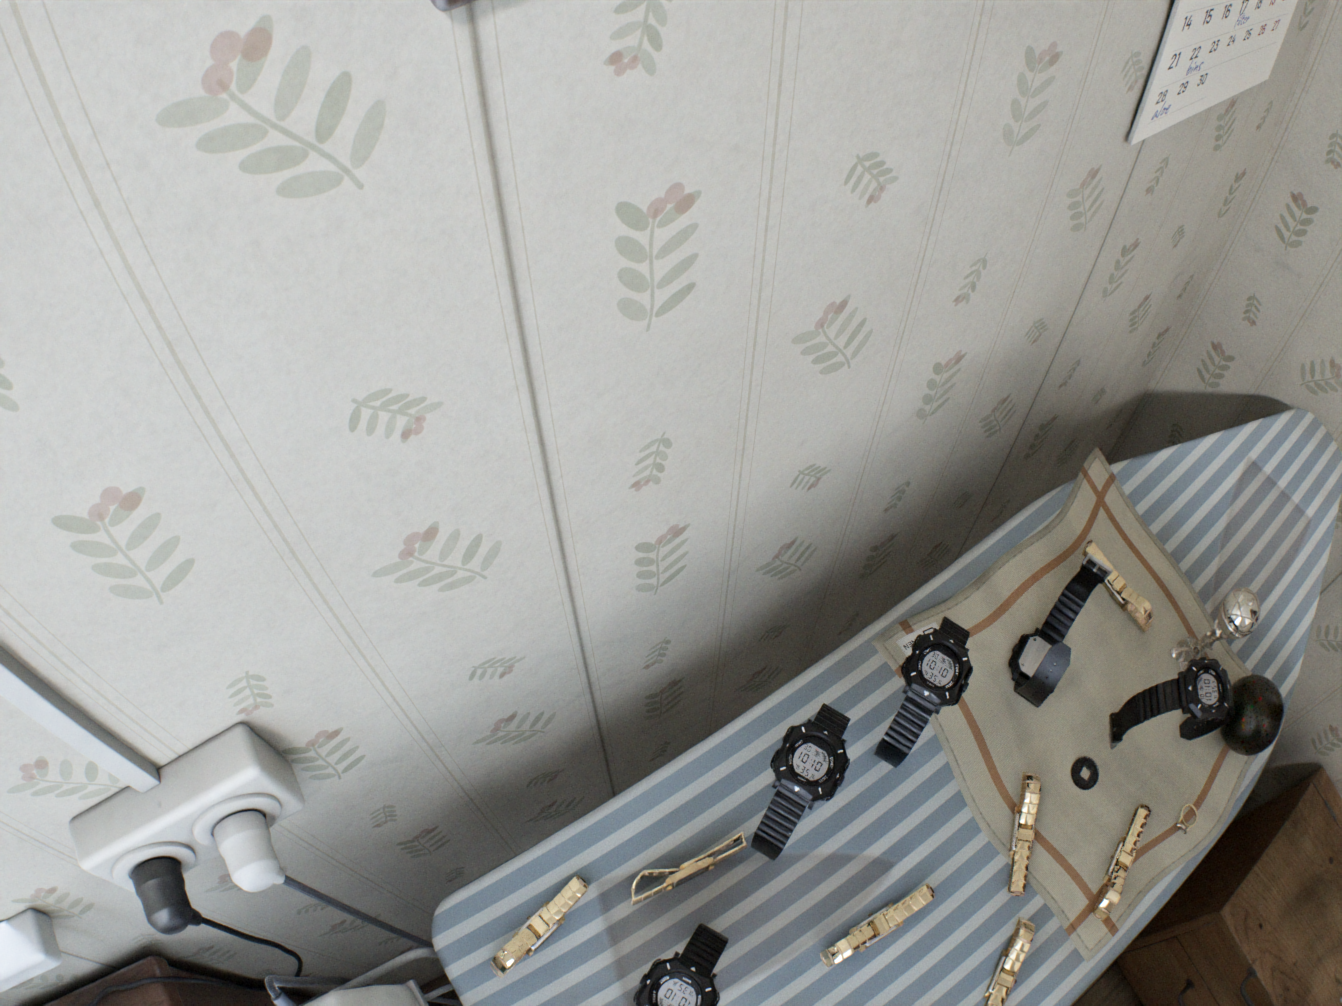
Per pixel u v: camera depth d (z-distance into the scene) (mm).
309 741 516
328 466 365
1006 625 742
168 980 569
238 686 433
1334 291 816
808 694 715
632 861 647
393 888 815
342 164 270
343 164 270
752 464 596
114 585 328
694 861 629
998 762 679
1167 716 691
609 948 611
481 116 290
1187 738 672
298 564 397
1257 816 1171
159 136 220
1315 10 646
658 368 458
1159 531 787
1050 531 788
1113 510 799
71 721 347
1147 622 725
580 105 311
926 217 503
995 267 604
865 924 609
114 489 296
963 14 388
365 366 340
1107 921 602
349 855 688
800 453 628
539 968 602
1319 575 755
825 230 455
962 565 773
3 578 281
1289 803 1064
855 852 648
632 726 846
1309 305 862
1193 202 780
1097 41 469
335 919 794
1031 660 709
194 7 199
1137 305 887
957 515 998
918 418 714
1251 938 920
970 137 469
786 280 468
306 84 241
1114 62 498
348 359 332
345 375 336
